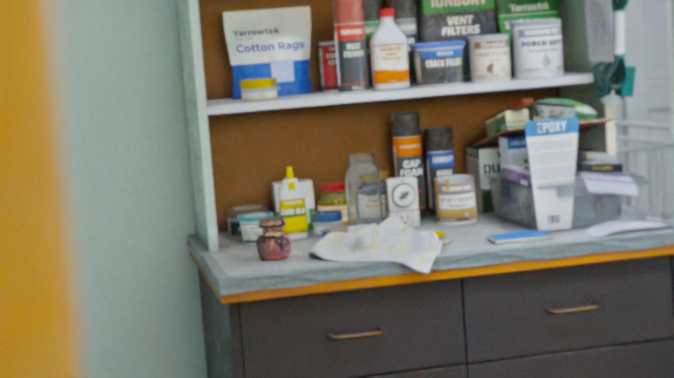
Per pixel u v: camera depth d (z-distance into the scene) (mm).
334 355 2656
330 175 3198
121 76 3100
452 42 2952
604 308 2757
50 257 290
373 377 2676
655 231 2739
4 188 286
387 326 2671
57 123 291
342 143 3196
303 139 3177
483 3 3121
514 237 2732
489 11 3126
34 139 287
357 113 3196
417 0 3135
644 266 2765
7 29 284
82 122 3094
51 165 288
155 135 3129
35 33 285
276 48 3040
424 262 2628
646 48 6974
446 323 2695
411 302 2676
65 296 292
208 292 2966
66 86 3078
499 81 2994
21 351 290
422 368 2713
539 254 2686
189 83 2974
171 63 3119
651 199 5884
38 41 285
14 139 286
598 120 2970
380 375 2680
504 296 2713
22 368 291
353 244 2759
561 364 2751
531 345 2734
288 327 2633
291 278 2593
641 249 2731
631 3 6920
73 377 294
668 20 6014
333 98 2910
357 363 2667
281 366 2638
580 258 2707
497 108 3261
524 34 3001
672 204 7088
